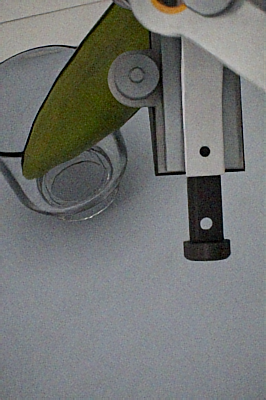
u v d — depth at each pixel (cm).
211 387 55.2
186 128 25.9
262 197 62.8
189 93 25.4
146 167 67.3
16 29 78.1
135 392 56.4
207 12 13.3
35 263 64.7
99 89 37.1
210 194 26.6
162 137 27.5
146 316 59.5
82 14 76.9
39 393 58.3
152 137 29.0
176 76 26.6
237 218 62.3
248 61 13.4
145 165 67.5
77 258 64.0
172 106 26.6
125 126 70.5
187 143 25.9
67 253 64.5
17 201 68.8
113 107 37.5
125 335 59.1
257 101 68.3
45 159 40.9
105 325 60.0
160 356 57.5
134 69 25.8
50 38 77.5
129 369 57.5
